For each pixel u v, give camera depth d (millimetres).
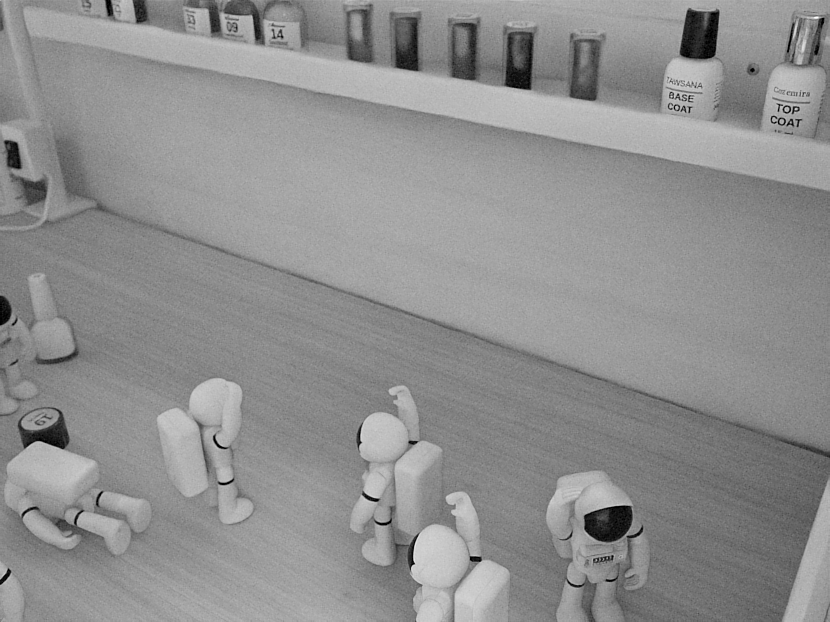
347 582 538
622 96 596
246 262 916
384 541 540
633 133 527
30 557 559
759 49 546
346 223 835
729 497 598
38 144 974
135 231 987
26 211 1034
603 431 662
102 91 966
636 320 695
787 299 616
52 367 749
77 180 1068
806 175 480
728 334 654
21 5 930
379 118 758
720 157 503
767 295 624
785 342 631
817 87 494
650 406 689
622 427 666
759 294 627
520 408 689
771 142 483
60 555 561
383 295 847
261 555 558
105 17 827
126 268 908
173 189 967
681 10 575
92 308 837
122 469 632
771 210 596
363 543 566
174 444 534
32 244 962
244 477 623
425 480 506
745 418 676
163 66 890
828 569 291
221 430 539
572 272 710
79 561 556
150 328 803
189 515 590
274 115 829
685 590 528
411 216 784
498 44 648
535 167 689
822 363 621
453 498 442
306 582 538
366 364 746
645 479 615
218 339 785
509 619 511
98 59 946
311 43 741
